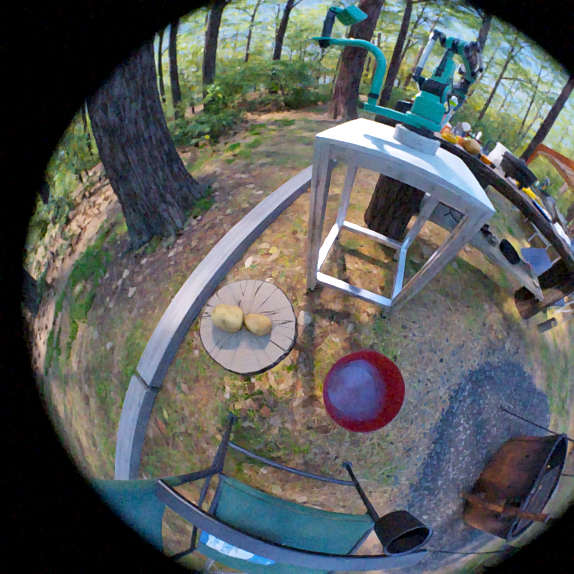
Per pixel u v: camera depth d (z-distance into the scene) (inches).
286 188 48.13
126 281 28.52
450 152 21.28
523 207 20.74
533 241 90.65
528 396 31.62
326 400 22.48
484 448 24.29
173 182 32.16
